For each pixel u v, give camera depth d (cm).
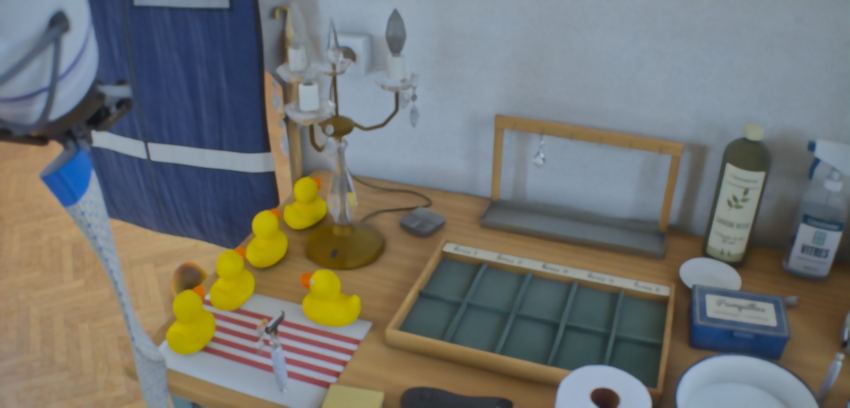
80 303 224.9
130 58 135.2
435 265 117.2
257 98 134.2
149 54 133.7
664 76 116.8
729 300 103.3
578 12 116.4
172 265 245.4
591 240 124.1
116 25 132.3
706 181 123.5
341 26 132.4
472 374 97.6
